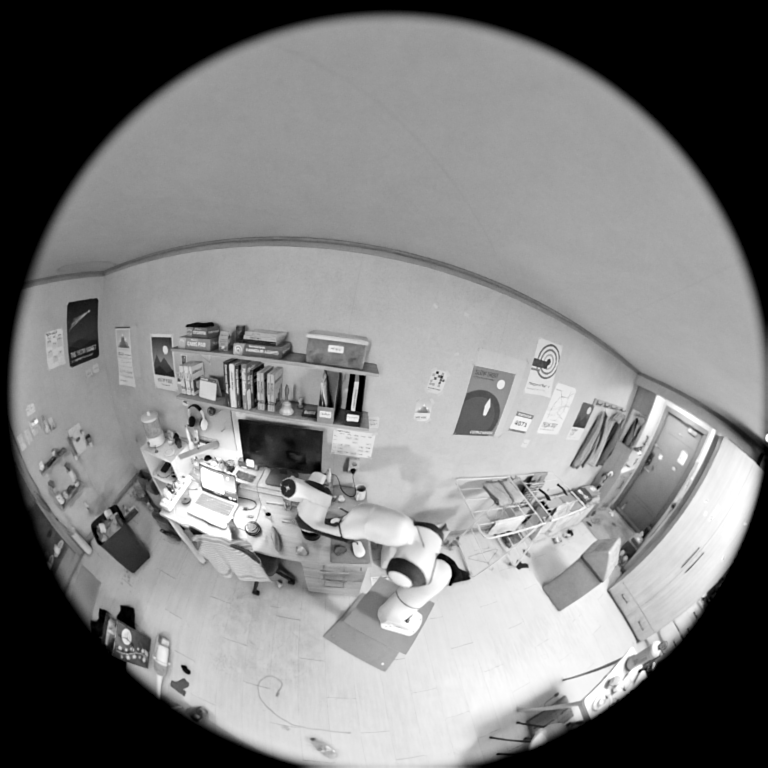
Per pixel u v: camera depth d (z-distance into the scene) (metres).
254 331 0.941
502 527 1.203
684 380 0.614
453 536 1.955
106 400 0.874
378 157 0.274
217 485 1.040
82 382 0.533
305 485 0.673
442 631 0.968
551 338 1.291
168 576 0.678
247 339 0.911
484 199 0.356
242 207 0.470
